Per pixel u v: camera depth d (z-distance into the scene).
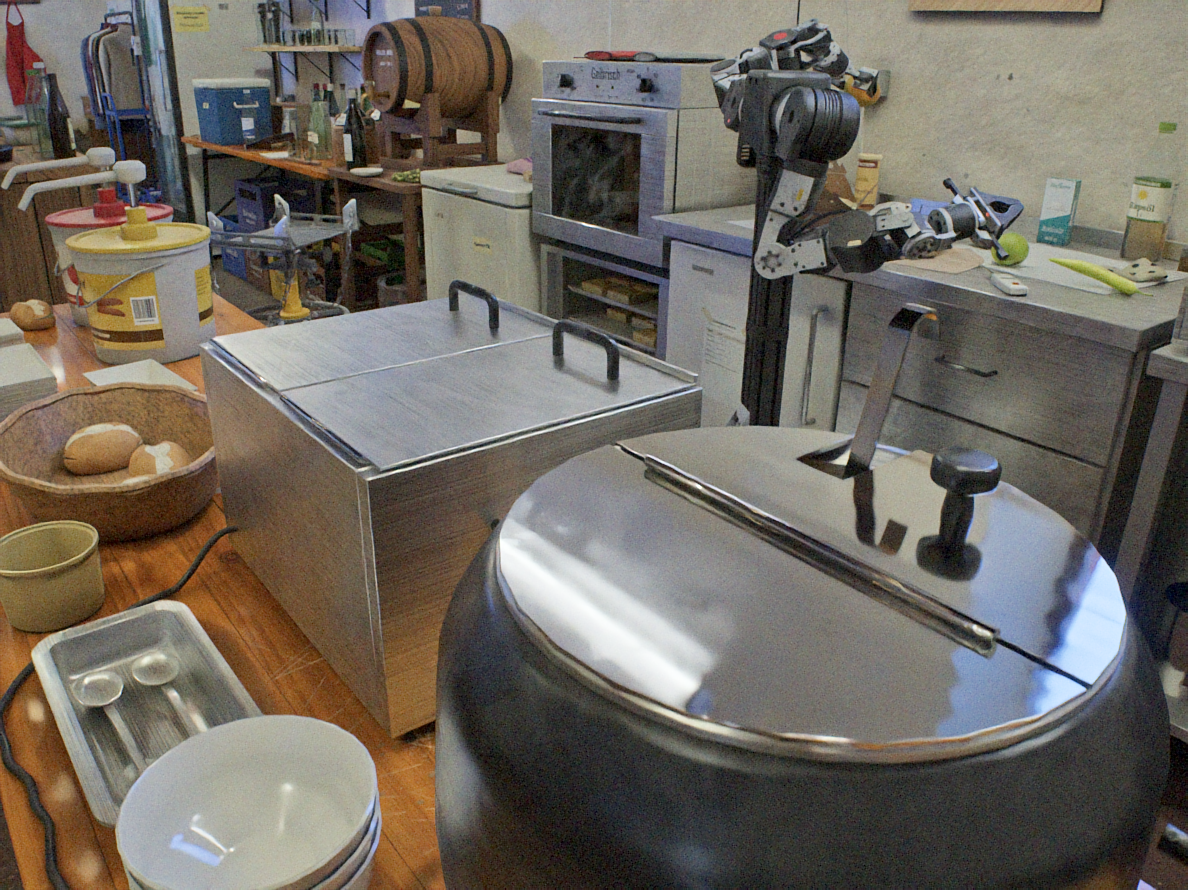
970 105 2.294
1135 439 1.587
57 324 1.791
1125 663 0.351
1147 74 1.952
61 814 0.648
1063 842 0.304
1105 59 2.013
